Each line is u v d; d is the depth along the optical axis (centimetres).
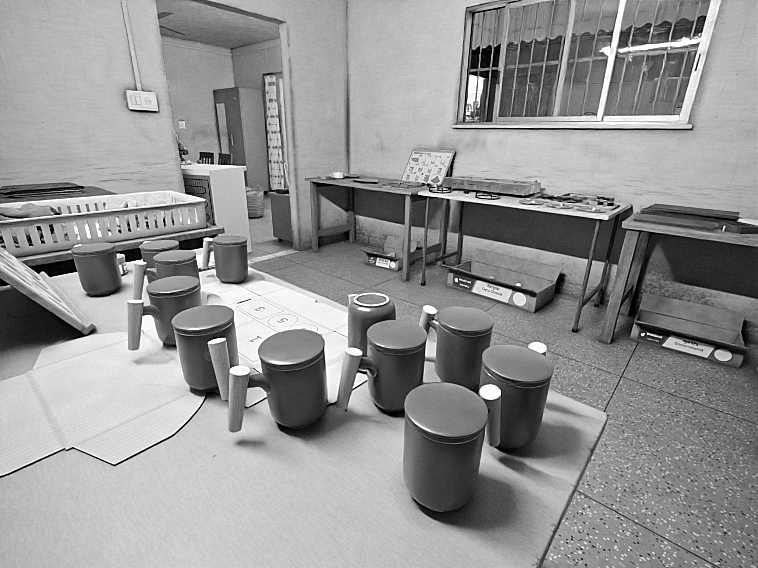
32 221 108.9
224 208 345.5
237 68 734.1
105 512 41.1
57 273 117.3
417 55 336.3
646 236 251.1
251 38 650.1
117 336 75.7
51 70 228.4
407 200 304.5
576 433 53.8
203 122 725.6
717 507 129.4
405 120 361.2
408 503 42.9
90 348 71.3
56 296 85.9
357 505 42.5
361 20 365.0
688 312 241.4
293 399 49.8
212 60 710.8
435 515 41.6
